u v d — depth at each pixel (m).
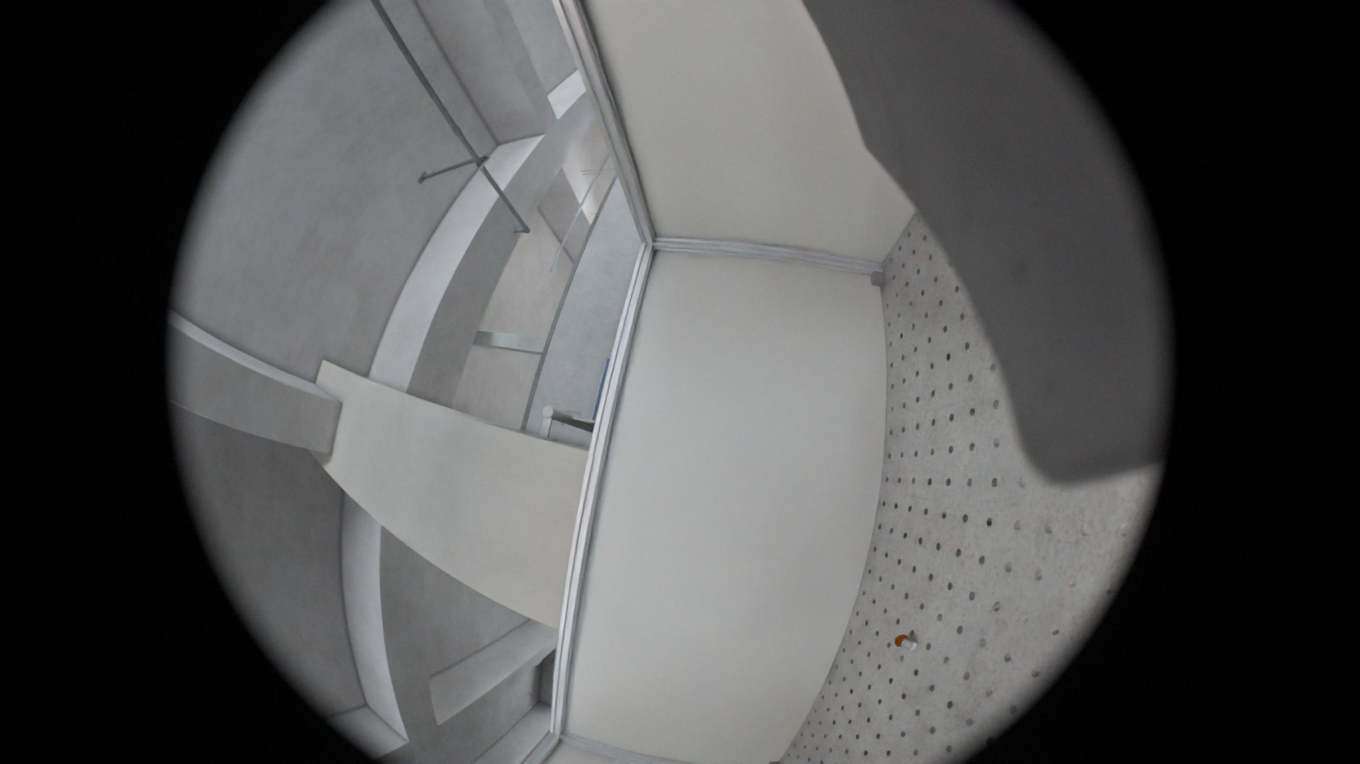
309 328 0.934
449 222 1.716
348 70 0.530
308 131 0.532
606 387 0.674
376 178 1.120
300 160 0.576
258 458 0.575
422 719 0.669
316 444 0.745
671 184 0.604
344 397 0.911
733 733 0.378
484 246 1.705
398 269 1.497
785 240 0.705
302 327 0.887
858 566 0.502
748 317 0.711
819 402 0.629
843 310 0.684
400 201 1.358
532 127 1.875
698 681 0.457
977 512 0.251
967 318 0.343
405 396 0.849
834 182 0.498
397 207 1.352
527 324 3.071
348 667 0.589
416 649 0.989
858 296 0.689
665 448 0.646
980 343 0.310
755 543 0.558
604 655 0.502
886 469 0.543
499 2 0.868
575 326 1.719
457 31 0.930
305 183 0.671
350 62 0.504
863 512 0.539
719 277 0.755
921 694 0.158
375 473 0.766
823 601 0.489
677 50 0.310
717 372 0.681
